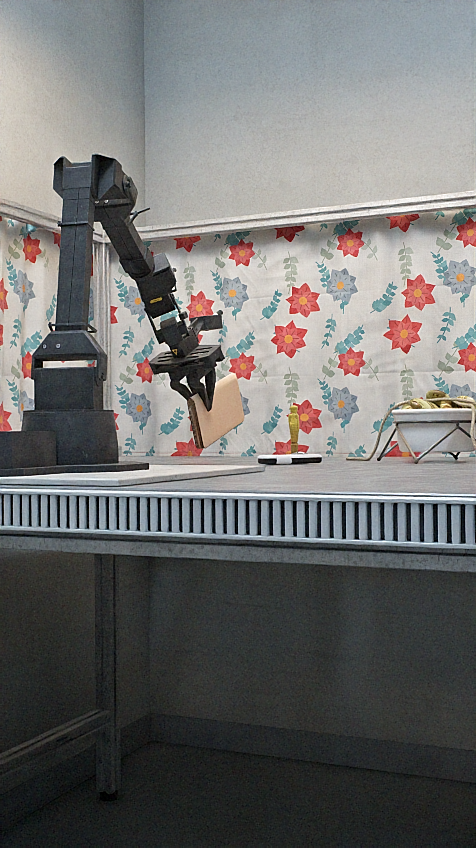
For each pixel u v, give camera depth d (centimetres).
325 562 98.6
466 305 211.1
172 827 223.7
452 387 213.2
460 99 252.1
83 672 255.0
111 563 240.2
